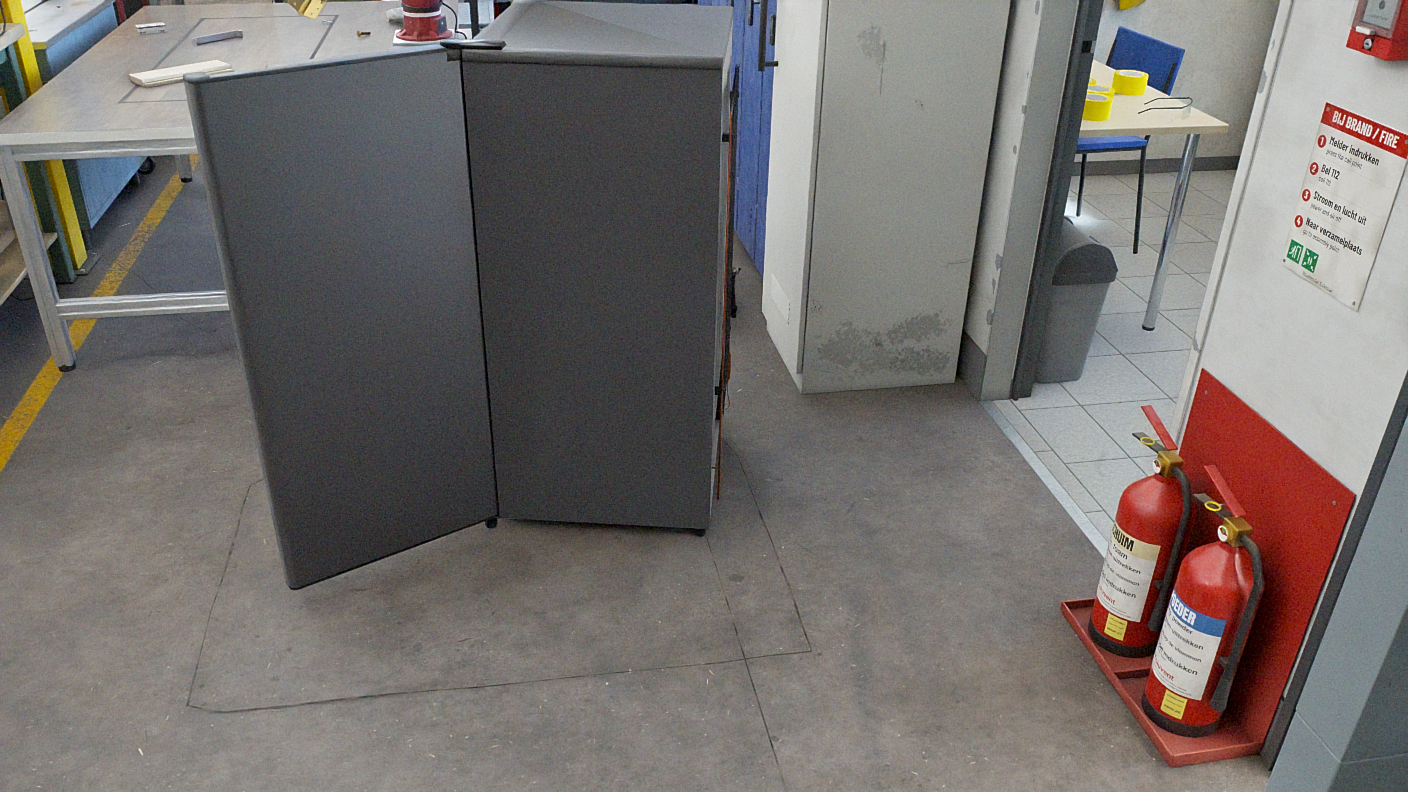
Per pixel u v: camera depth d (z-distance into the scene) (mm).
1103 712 2317
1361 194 1852
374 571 2676
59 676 2351
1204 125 3492
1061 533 2857
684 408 2615
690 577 2678
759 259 3988
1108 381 3570
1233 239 2193
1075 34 2924
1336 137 1897
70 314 3419
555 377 2597
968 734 2258
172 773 2134
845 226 3209
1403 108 1756
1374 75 1809
